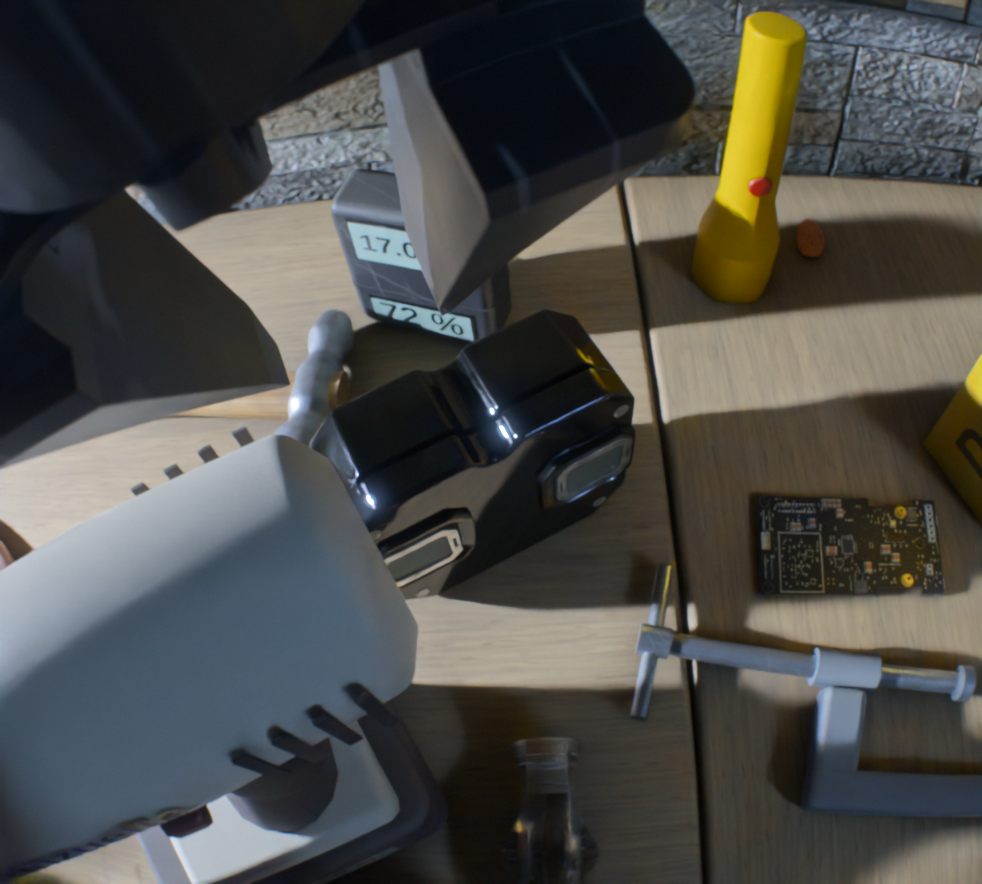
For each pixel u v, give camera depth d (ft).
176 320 0.386
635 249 1.405
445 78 0.289
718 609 1.067
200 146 0.203
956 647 1.000
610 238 1.410
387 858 0.927
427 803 0.831
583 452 0.947
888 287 1.323
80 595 0.383
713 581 1.088
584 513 1.128
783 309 1.310
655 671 1.032
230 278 1.433
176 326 0.384
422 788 0.839
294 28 0.192
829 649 0.988
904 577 1.043
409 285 1.219
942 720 0.950
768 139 1.031
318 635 0.400
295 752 0.425
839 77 1.322
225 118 0.199
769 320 1.300
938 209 1.419
